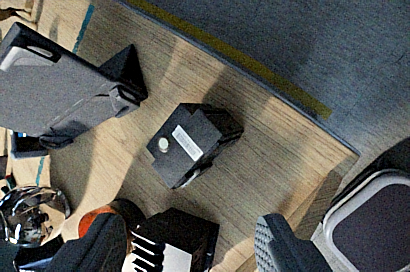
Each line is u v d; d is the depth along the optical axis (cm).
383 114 87.0
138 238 28.1
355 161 23.1
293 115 25.7
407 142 83.6
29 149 45.6
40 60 21.6
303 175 25.9
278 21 102.4
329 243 80.4
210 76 29.8
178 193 34.1
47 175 51.8
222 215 31.2
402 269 68.0
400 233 68.3
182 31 126.0
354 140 93.6
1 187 65.1
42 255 50.8
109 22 36.9
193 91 31.1
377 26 83.7
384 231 70.7
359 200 74.3
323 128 24.5
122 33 35.8
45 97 29.9
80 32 40.7
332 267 102.5
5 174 65.7
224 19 114.2
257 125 27.8
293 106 25.8
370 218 72.7
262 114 27.3
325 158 24.5
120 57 33.9
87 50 40.1
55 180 50.2
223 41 116.0
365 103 89.9
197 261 26.9
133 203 38.4
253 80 27.5
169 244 25.8
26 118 34.2
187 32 124.6
